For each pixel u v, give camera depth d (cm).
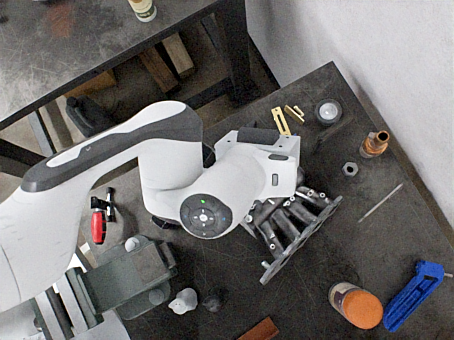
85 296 75.0
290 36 131.9
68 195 43.3
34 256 40.5
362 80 97.9
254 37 179.2
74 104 170.0
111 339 95.0
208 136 95.6
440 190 88.4
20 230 40.2
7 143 137.8
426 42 65.8
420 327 82.7
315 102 94.3
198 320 88.0
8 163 136.9
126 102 197.5
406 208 87.6
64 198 43.0
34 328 91.5
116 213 94.6
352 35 90.6
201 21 183.1
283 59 153.5
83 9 106.0
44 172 43.1
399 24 70.7
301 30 119.6
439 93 70.1
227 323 87.2
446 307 82.8
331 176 90.7
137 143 49.0
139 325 89.2
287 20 126.7
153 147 51.2
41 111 201.7
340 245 87.7
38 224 41.1
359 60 93.9
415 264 85.2
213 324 87.5
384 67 84.4
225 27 126.9
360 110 92.7
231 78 171.4
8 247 39.0
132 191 95.1
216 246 90.6
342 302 71.3
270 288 87.6
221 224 50.1
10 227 40.0
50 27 106.1
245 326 86.7
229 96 191.2
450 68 63.2
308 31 114.7
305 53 126.7
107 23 104.3
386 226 87.4
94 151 45.9
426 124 80.0
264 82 191.6
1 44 107.1
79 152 45.9
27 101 102.7
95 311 74.4
